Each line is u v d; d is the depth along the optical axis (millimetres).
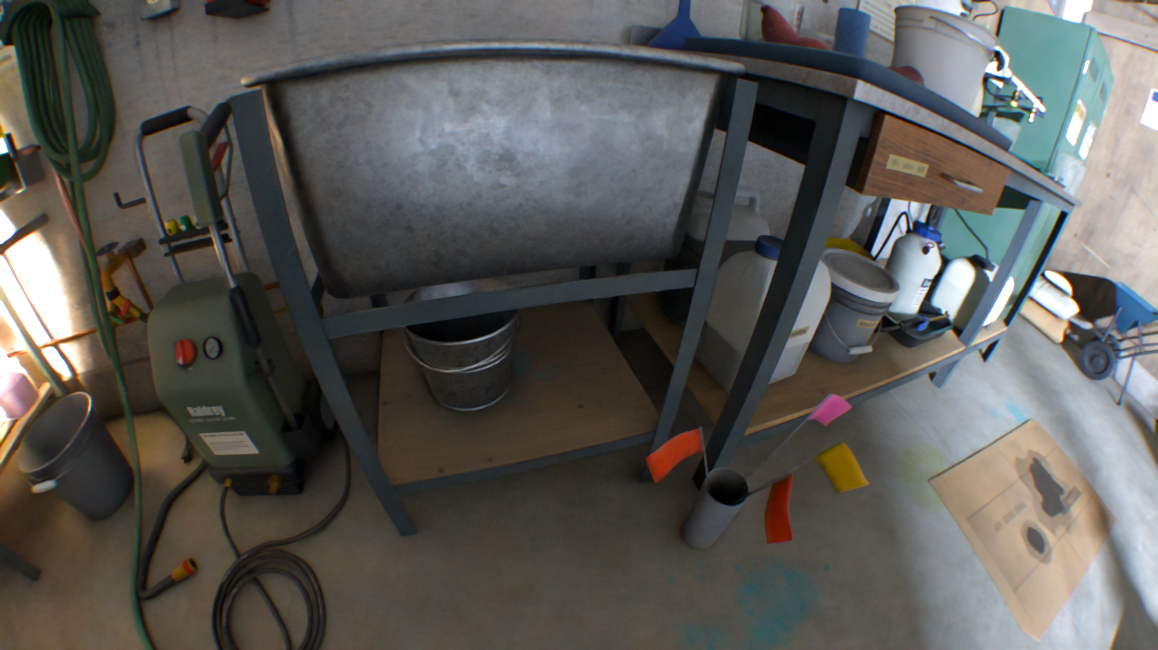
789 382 946
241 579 635
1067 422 1116
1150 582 475
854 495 927
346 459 905
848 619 673
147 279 765
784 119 585
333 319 467
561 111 419
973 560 730
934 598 674
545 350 1025
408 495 890
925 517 853
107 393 849
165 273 783
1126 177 1120
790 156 597
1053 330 1660
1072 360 1533
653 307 1163
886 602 689
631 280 581
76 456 539
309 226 414
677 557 814
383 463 735
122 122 524
